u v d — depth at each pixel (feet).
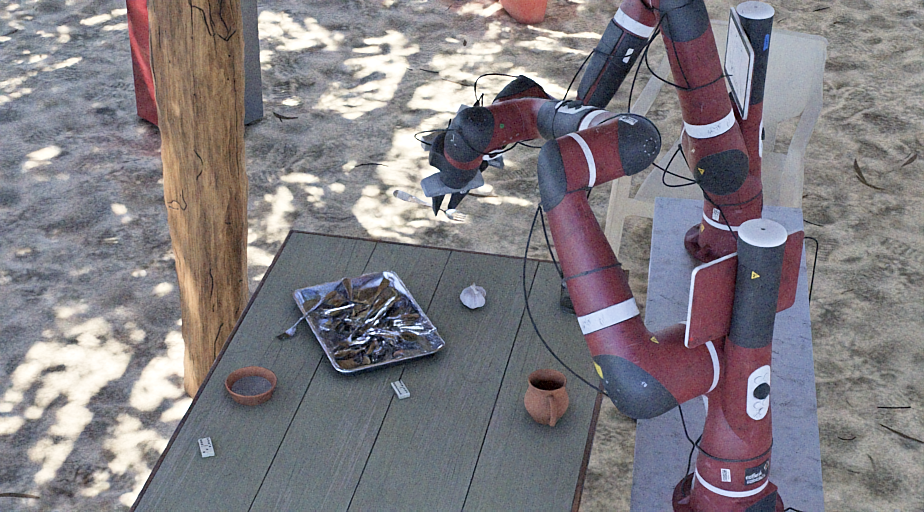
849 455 14.179
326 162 18.570
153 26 12.878
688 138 11.497
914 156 18.848
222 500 9.814
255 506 9.771
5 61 20.713
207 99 13.043
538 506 9.806
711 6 22.511
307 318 11.317
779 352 11.528
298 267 12.047
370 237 17.179
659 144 9.607
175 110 13.132
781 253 9.041
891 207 17.861
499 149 10.732
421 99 19.936
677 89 11.256
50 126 19.210
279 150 18.789
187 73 12.914
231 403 10.632
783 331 11.752
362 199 17.869
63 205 17.648
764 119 15.996
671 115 19.694
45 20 21.830
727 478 9.725
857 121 19.604
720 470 9.726
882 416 14.658
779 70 15.811
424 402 10.669
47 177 18.163
